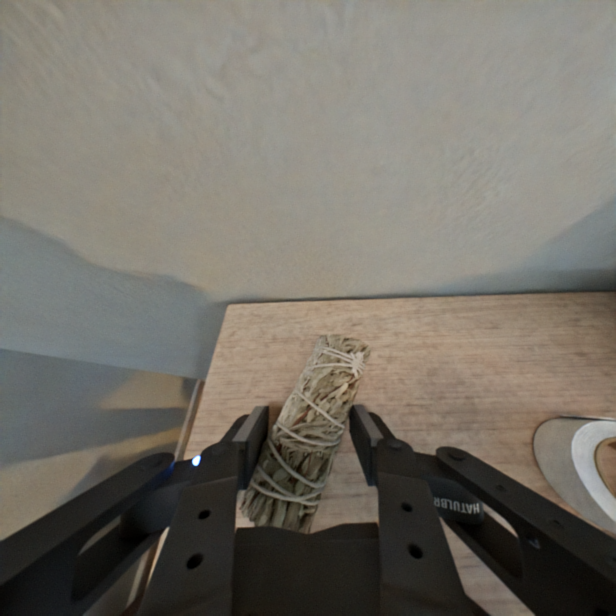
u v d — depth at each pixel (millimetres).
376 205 98
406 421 120
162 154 75
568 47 55
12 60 54
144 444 530
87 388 410
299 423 94
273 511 76
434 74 59
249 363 143
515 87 62
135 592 470
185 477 63
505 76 59
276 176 84
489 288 180
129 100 61
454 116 68
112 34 50
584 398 126
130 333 260
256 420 94
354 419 102
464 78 59
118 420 467
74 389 388
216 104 63
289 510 76
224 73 57
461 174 86
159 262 132
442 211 103
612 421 101
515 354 144
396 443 73
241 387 133
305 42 53
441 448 72
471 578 84
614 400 125
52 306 184
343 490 102
